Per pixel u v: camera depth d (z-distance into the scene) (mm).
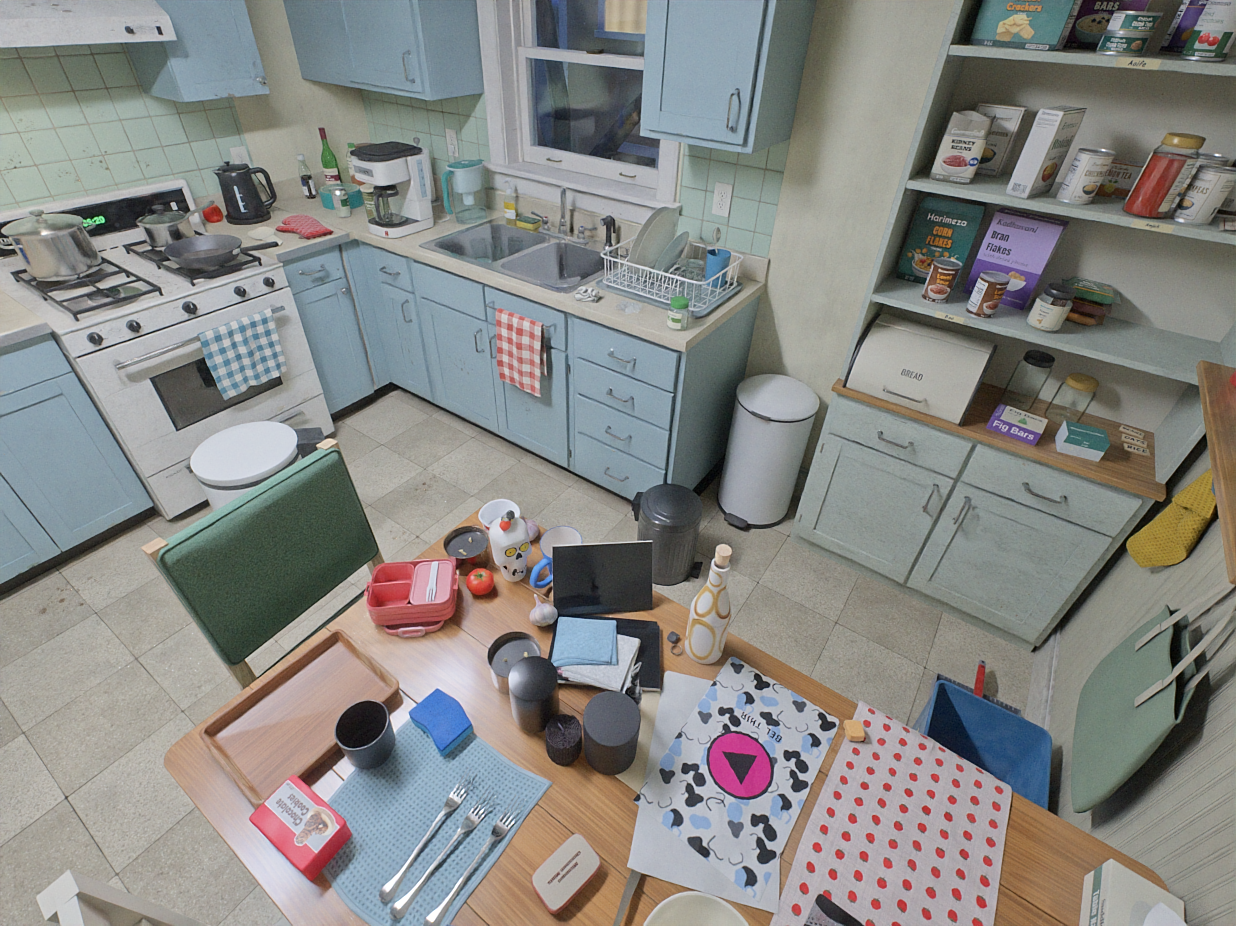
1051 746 1517
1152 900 820
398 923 837
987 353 1790
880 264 1735
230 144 2661
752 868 899
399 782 984
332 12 2484
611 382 2189
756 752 1031
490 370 2578
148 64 2228
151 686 1895
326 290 2647
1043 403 1897
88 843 1553
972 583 2030
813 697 1122
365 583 2238
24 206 2198
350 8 2402
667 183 2309
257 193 2630
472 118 2714
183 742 1026
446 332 2640
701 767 1009
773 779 1000
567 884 861
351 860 895
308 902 854
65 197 2280
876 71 1764
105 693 1873
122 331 2025
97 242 2334
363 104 3078
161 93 2277
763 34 1618
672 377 2011
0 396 1887
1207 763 995
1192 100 1417
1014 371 1846
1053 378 1867
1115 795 1221
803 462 2596
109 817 1601
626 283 2125
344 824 891
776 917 853
